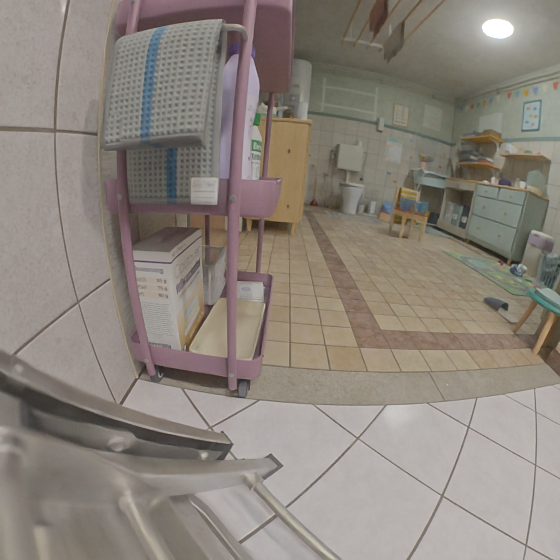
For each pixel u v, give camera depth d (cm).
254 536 25.1
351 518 27.7
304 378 57.5
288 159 163.1
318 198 401.0
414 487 31.3
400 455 37.8
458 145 308.3
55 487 7.8
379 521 26.6
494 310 96.6
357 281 115.5
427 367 61.5
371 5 143.9
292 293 98.7
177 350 43.5
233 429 43.1
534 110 152.8
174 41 17.9
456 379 56.4
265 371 58.8
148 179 28.0
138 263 38.3
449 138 331.8
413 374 59.1
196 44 18.1
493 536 19.0
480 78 206.2
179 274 43.1
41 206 22.5
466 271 153.0
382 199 392.3
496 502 24.3
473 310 96.1
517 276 161.5
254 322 62.3
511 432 37.5
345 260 143.4
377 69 287.5
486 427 40.5
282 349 67.1
